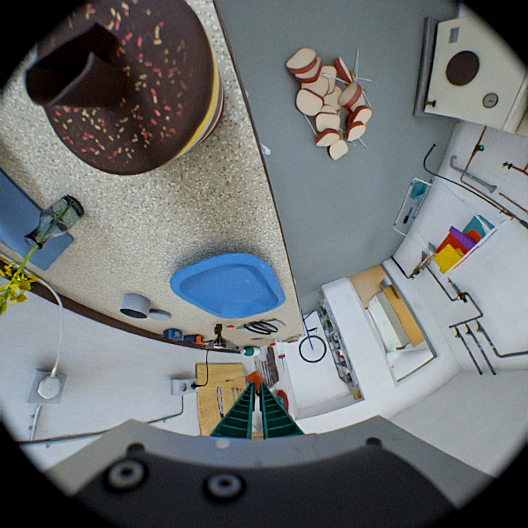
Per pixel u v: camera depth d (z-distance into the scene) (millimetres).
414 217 1604
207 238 183
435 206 1261
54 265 123
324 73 419
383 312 4108
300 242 1569
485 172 541
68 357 148
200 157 109
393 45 285
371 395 1284
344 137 798
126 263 176
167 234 161
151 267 196
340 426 1139
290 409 1440
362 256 2118
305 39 329
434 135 731
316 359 3102
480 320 788
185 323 412
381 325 4319
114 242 143
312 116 679
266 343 1037
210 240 186
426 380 1105
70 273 149
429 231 1470
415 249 1825
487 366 587
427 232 1510
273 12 218
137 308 228
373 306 4745
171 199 131
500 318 554
